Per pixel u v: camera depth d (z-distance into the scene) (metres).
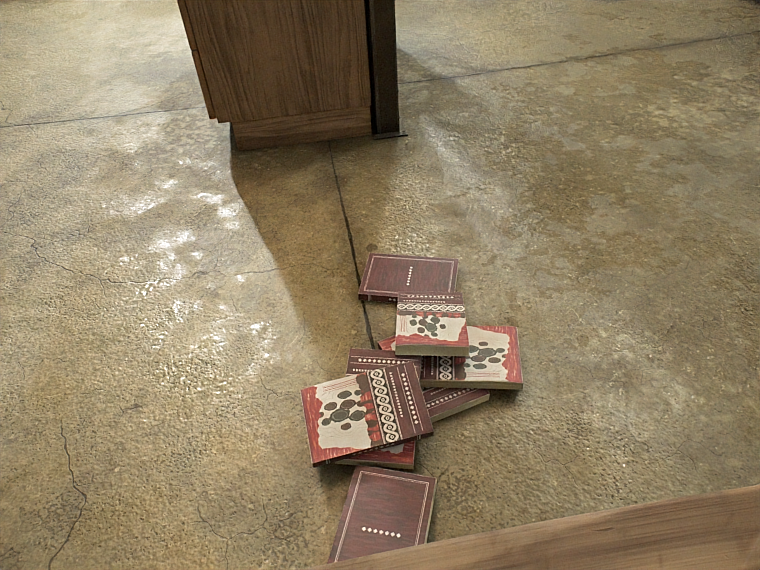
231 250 1.462
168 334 1.273
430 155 1.729
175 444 1.082
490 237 1.453
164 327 1.288
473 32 2.328
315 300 1.325
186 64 2.232
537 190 1.581
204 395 1.155
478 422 1.083
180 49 2.329
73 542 0.968
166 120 1.938
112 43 2.387
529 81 2.020
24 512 1.009
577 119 1.828
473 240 1.448
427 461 1.033
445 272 1.337
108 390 1.176
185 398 1.152
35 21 2.560
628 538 0.157
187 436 1.092
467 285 1.337
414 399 1.043
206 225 1.538
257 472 1.034
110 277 1.411
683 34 2.202
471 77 2.063
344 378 1.071
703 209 1.490
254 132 1.761
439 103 1.946
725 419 1.071
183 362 1.216
